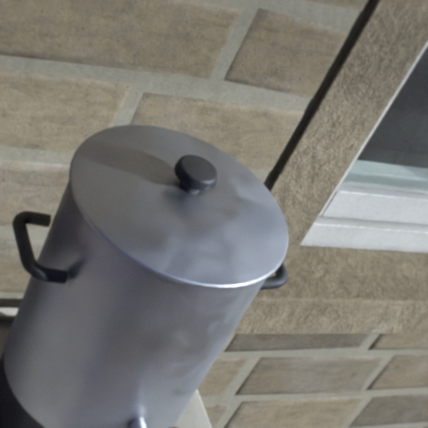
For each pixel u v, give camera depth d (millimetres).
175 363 961
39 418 1034
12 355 1050
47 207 1239
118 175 925
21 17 1018
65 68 1091
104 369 958
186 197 933
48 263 962
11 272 1310
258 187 1021
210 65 1157
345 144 1332
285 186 1355
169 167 960
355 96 1268
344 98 1264
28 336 1009
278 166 1333
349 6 1160
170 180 944
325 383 1827
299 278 1541
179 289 882
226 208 948
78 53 1078
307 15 1150
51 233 967
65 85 1107
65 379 985
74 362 967
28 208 1229
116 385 971
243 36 1142
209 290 890
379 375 1880
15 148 1153
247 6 1111
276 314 1511
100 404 992
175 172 927
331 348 1742
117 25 1068
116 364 951
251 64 1178
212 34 1123
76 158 936
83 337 944
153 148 978
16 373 1042
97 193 902
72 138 1170
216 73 1171
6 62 1057
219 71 1170
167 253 878
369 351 1799
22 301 1045
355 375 1843
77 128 1161
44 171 1192
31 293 1005
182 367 973
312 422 1931
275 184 1345
